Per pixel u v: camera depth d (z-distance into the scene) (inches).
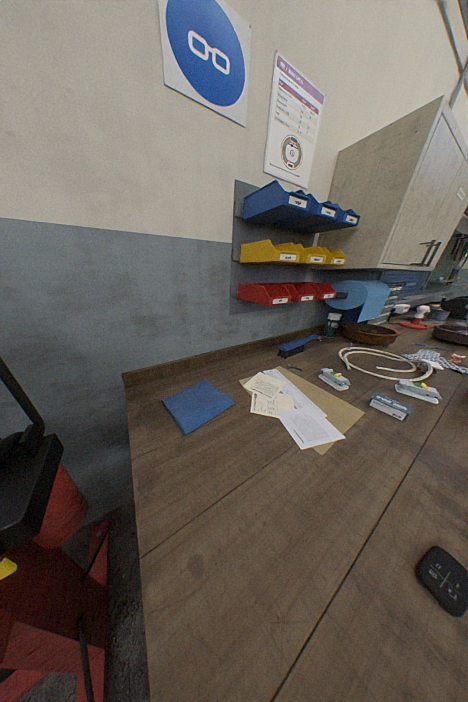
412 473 12.33
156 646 6.56
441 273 80.25
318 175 24.93
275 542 9.12
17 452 10.41
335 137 23.92
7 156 11.57
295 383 22.35
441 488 11.48
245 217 20.62
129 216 15.98
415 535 9.40
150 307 20.11
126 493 30.33
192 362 25.52
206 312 24.27
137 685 17.31
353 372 24.98
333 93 21.34
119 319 18.93
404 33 23.11
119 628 20.10
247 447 14.10
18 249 13.37
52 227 13.82
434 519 10.02
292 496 11.01
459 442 14.64
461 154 23.90
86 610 16.81
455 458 13.36
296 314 35.50
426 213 25.54
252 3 14.67
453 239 68.60
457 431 15.66
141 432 15.36
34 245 13.71
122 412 23.63
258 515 10.14
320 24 17.79
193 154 16.61
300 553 8.77
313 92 19.95
